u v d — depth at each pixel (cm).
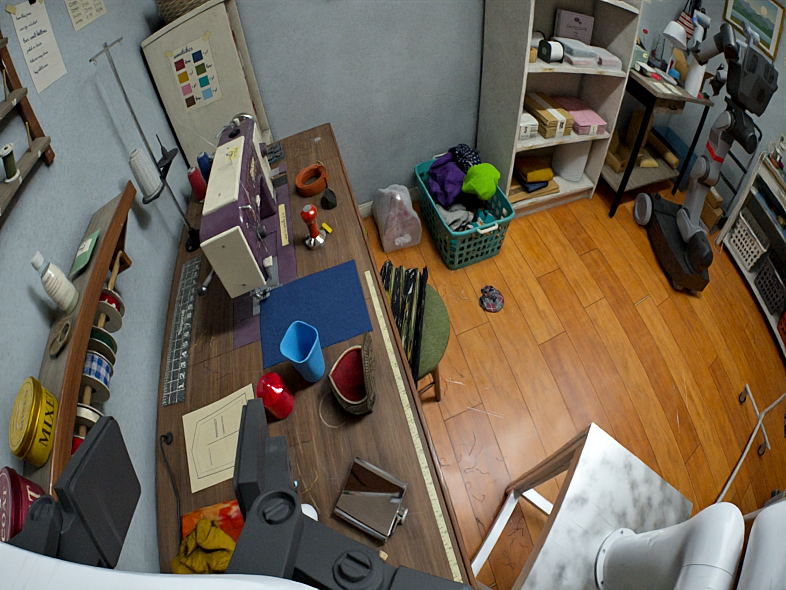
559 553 43.1
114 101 56.4
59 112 34.7
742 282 133.0
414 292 99.8
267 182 80.6
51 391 26.0
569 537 44.1
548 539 44.9
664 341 127.7
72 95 38.3
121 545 6.4
